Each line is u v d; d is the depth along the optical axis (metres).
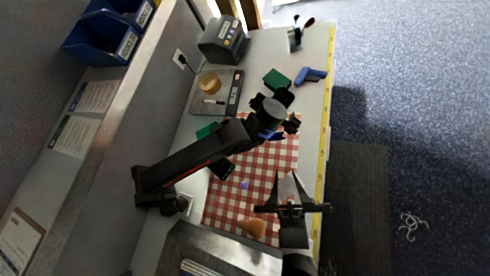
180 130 0.843
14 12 0.351
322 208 0.304
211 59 0.881
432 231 1.026
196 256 0.558
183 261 0.545
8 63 0.352
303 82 0.706
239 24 0.778
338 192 1.252
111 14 0.382
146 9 0.424
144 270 0.657
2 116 0.353
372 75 1.465
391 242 1.069
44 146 0.399
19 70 0.366
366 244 1.102
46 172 0.359
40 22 0.386
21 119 0.377
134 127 0.641
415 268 0.998
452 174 1.083
